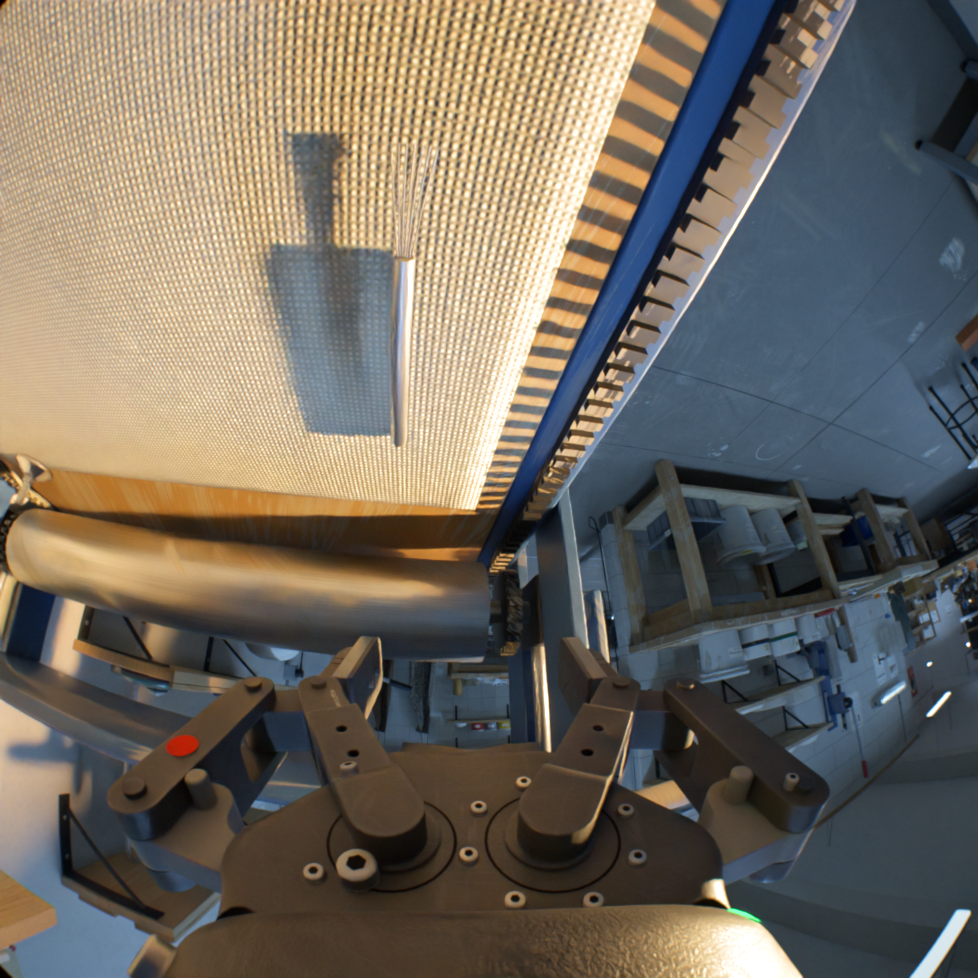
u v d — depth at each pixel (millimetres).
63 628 301
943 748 2137
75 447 183
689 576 1426
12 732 157
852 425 1466
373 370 164
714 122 74
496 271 125
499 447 222
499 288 132
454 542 345
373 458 224
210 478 234
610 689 93
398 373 156
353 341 149
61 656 286
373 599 280
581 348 164
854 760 1513
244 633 258
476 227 110
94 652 325
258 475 234
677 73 61
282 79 57
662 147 83
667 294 130
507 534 331
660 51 56
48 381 127
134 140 55
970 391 1105
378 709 3145
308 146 78
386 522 305
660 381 1284
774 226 724
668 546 1983
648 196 102
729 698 1688
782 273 847
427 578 302
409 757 65
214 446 202
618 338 152
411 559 326
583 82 67
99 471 214
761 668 1818
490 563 398
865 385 1211
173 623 246
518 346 157
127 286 99
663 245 115
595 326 153
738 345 1114
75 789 226
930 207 482
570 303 139
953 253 564
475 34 55
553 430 216
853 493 2174
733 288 923
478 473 243
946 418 1338
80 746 271
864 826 1766
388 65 61
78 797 224
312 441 206
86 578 216
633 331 142
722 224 107
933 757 1840
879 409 1340
